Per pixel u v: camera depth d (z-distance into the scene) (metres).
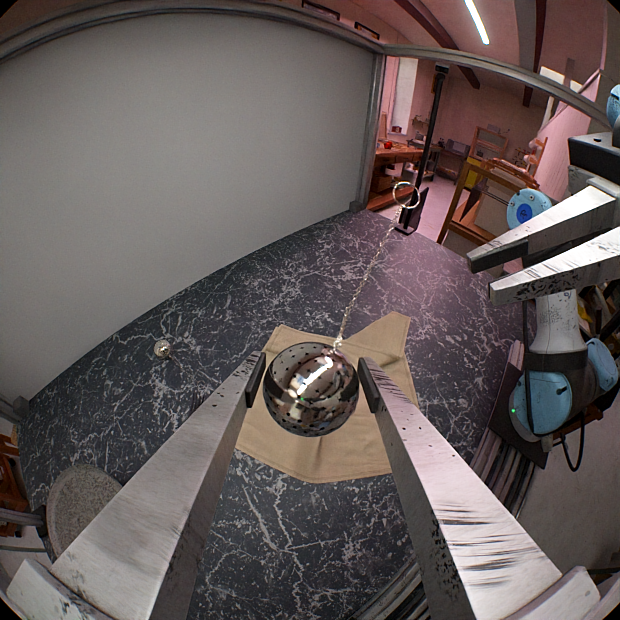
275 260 0.649
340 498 0.277
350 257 0.675
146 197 0.360
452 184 4.818
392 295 0.574
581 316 0.603
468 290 0.609
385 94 2.594
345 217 0.857
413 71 2.655
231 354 0.441
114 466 0.257
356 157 0.748
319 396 0.081
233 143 0.426
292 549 0.218
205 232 0.517
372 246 0.724
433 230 2.763
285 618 0.131
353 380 0.091
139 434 0.309
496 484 0.245
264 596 0.158
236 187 0.507
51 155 0.168
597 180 0.054
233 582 0.169
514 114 2.905
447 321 0.522
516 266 0.800
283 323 0.500
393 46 0.404
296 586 0.175
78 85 0.129
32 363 0.273
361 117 0.633
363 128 0.674
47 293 0.271
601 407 0.483
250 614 0.131
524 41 0.118
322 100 0.496
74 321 0.346
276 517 0.252
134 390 0.364
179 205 0.427
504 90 2.611
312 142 0.577
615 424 0.817
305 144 0.565
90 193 0.266
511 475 0.245
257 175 0.527
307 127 0.530
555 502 0.630
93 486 0.213
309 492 0.282
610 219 0.051
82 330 0.371
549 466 0.824
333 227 0.795
